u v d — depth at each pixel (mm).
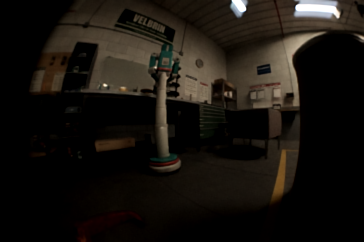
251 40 3258
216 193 733
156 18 1461
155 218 417
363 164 161
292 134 2860
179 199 633
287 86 2836
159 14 1474
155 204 536
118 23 826
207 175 1037
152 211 466
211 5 1702
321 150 331
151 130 1887
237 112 1758
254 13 1909
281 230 337
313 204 315
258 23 2313
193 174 1049
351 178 193
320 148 337
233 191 755
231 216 495
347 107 219
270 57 3033
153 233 312
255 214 492
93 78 840
